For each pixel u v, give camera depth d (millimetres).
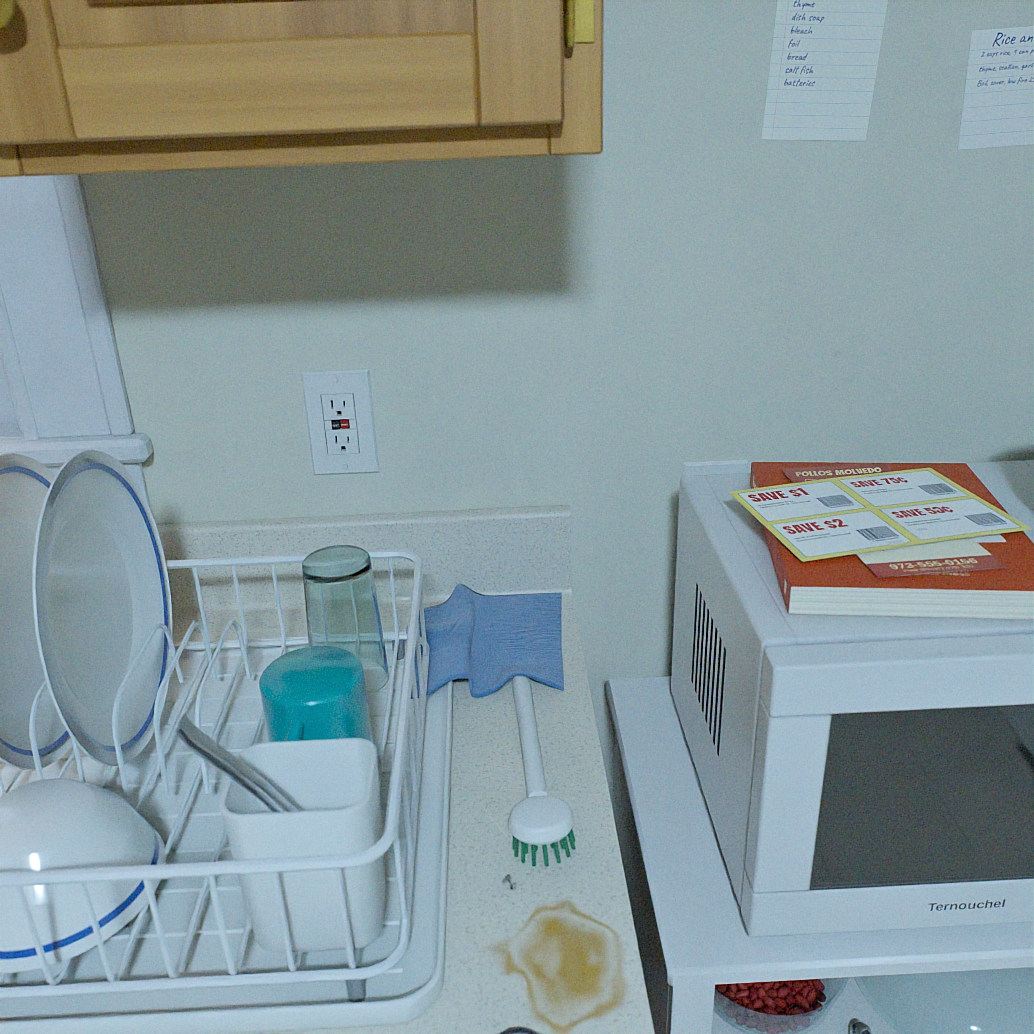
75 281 949
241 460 1043
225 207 934
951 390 1039
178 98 609
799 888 763
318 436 1030
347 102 614
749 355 1014
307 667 758
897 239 969
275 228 944
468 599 1049
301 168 921
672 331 1001
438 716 892
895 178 945
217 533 1055
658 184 939
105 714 782
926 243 972
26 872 572
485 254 961
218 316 977
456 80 611
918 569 736
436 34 600
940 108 919
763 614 735
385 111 617
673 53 891
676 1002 837
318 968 647
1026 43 897
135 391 1007
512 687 924
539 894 704
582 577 1118
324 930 617
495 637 1018
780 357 1016
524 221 949
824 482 884
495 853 742
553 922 680
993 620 717
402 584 1090
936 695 689
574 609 1068
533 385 1020
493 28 599
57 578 740
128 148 639
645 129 918
